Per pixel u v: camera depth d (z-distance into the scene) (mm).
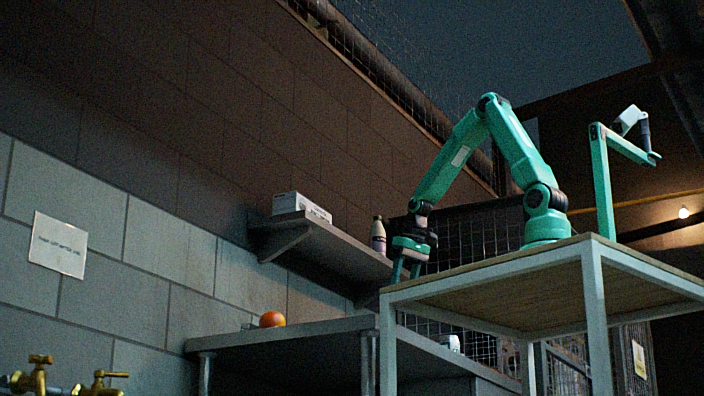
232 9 3195
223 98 3052
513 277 2099
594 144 2524
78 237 2359
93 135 2478
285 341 2509
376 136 4045
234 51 3160
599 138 2519
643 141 2763
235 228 2983
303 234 3011
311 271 3356
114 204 2503
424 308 2294
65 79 2421
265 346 2565
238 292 2936
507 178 5641
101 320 2384
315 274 3378
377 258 3344
